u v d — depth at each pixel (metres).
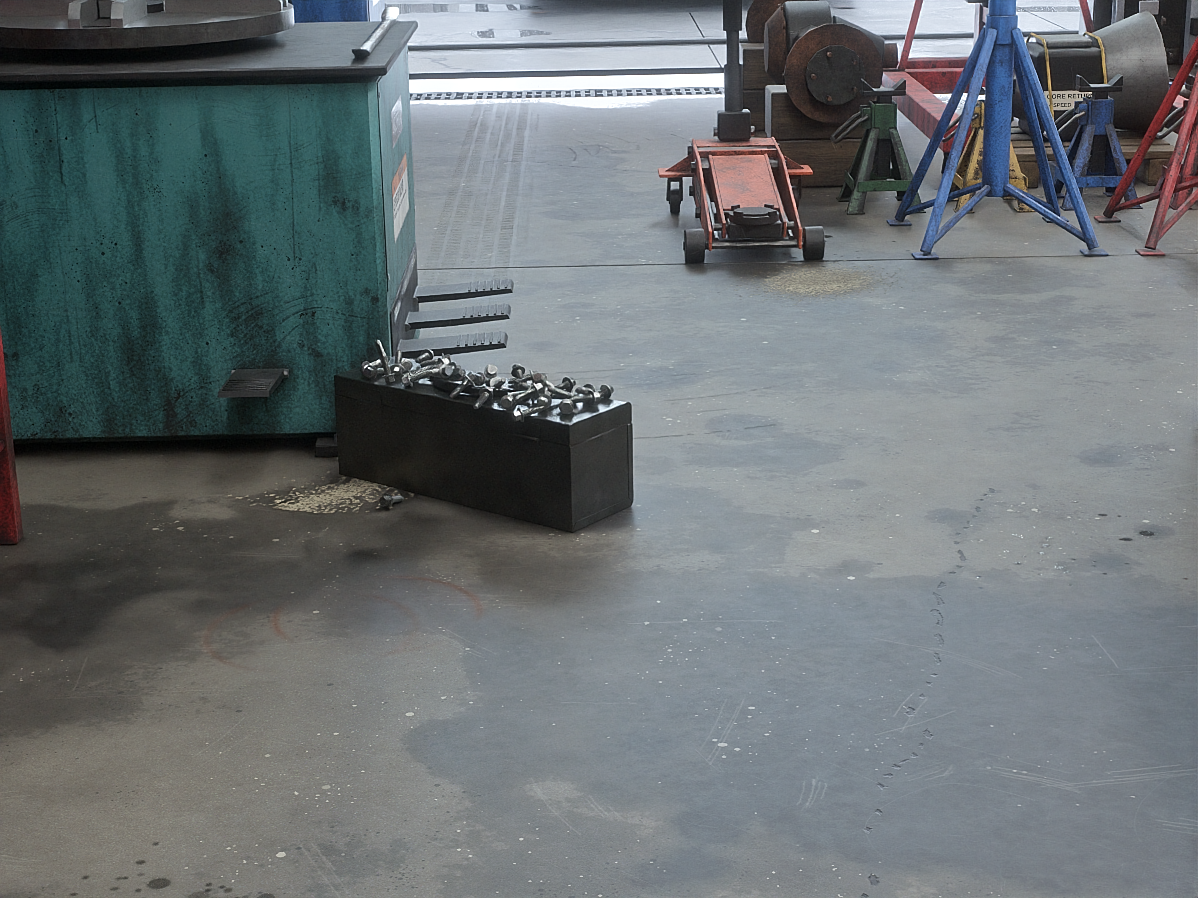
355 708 2.286
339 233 3.093
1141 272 4.282
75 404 3.168
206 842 1.996
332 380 3.162
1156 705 2.255
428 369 2.983
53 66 3.062
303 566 2.716
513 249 4.616
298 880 1.922
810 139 5.248
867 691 2.304
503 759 2.157
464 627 2.504
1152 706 2.253
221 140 3.048
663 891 1.890
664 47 8.331
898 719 2.233
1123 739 2.176
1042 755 2.143
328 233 3.093
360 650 2.442
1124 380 3.500
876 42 5.666
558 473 2.808
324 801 2.073
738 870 1.925
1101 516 2.846
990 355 3.672
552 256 4.538
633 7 10.003
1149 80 5.250
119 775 2.138
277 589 2.637
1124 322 3.882
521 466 2.847
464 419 2.893
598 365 3.655
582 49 8.317
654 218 4.929
